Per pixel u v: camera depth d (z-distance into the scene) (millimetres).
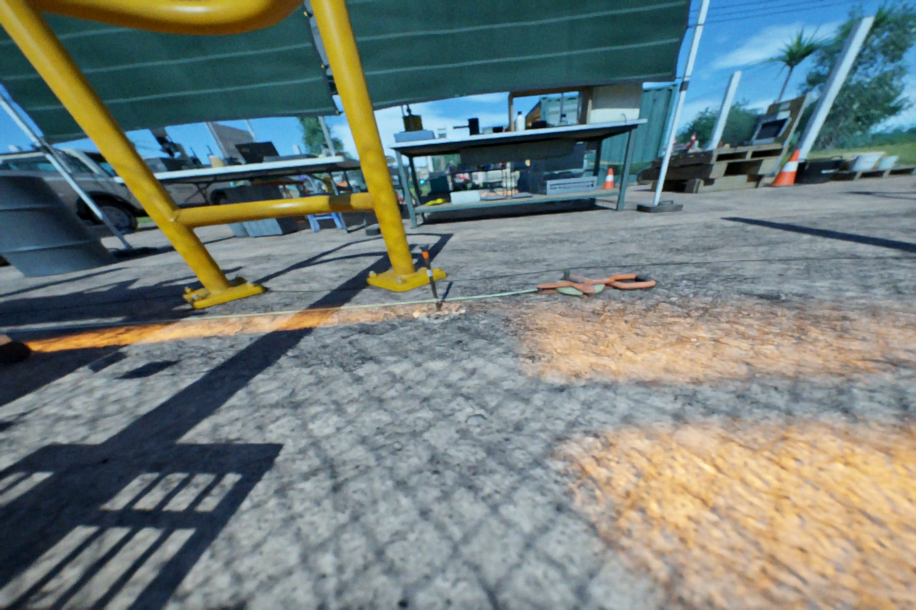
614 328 675
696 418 417
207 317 963
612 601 247
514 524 308
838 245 1124
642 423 416
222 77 1975
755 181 3517
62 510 366
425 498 342
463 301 910
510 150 2517
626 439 394
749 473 338
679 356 555
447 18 1823
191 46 1882
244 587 277
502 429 428
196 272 1081
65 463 437
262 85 1998
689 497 319
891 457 341
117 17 781
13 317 1151
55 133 2138
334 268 1465
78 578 296
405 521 320
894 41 20419
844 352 525
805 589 244
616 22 1838
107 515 355
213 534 324
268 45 1882
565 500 327
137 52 1894
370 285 1149
